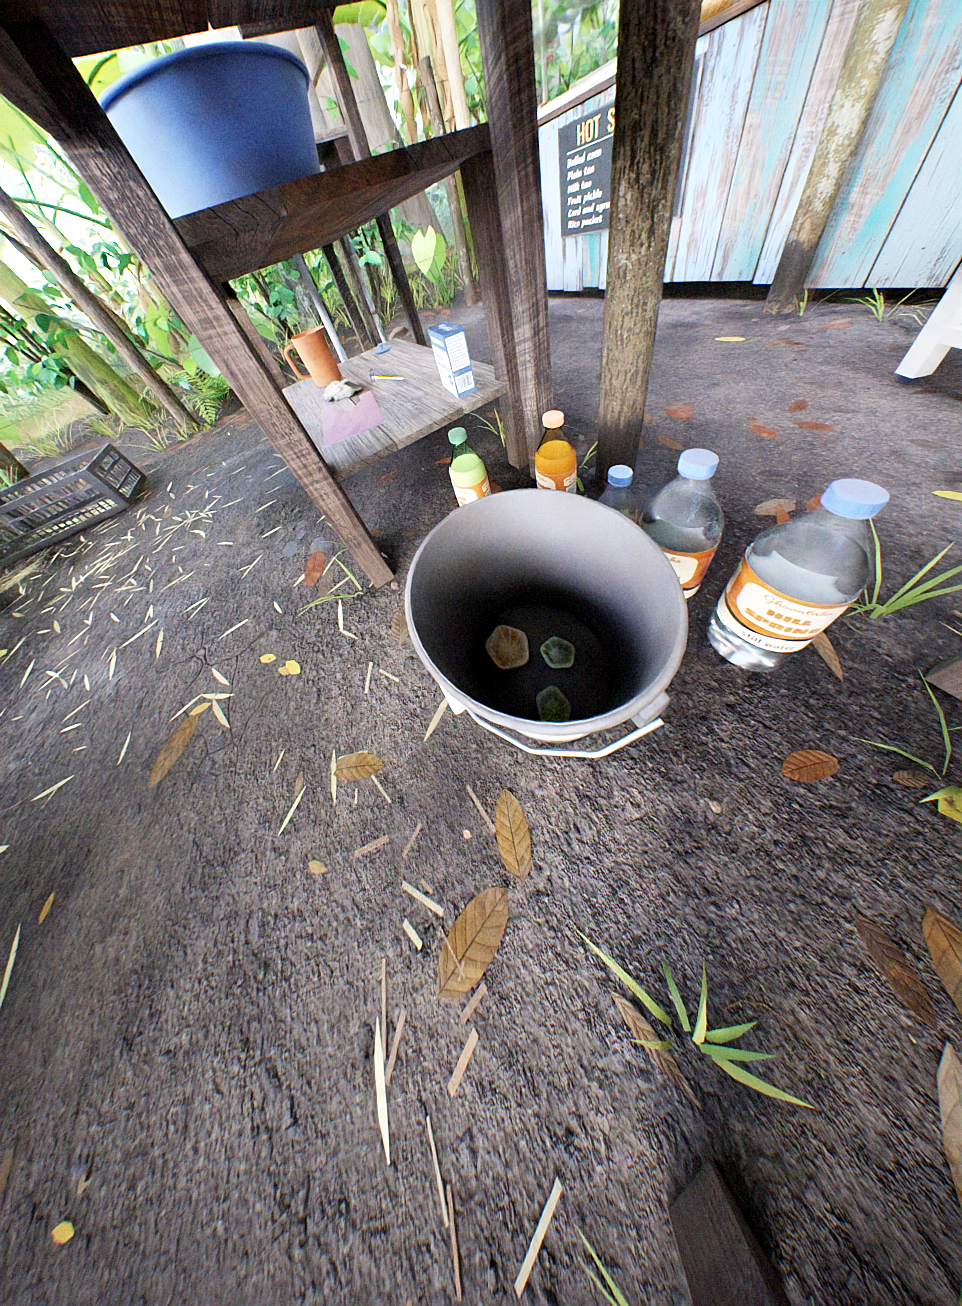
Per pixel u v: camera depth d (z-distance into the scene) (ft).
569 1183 0.782
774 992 0.891
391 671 1.900
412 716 1.691
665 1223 0.721
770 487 2.095
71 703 2.378
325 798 1.531
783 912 0.980
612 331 1.768
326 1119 0.934
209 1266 0.817
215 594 2.841
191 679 2.246
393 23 6.480
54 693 2.497
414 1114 0.904
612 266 1.595
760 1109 0.784
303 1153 0.903
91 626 2.987
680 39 1.086
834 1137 0.737
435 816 1.376
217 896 1.374
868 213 3.042
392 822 1.400
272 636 2.330
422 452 3.654
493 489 2.840
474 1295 0.718
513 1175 0.807
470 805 1.372
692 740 1.327
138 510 4.662
